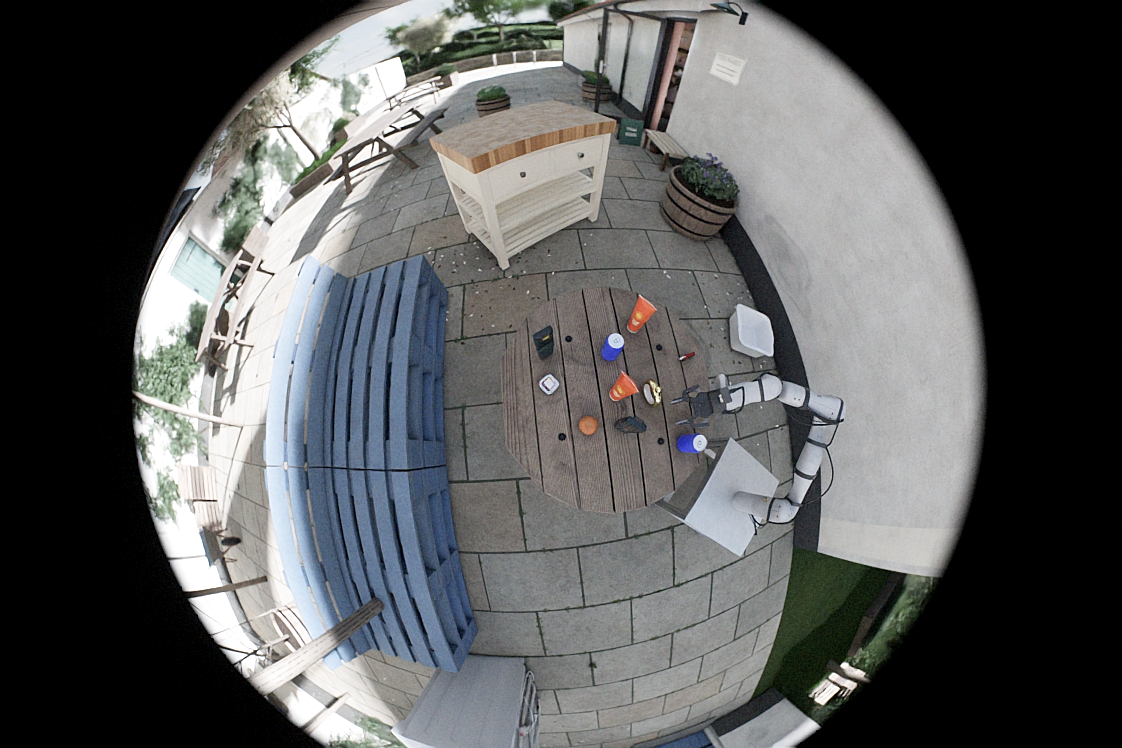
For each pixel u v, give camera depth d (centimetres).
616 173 201.7
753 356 150.7
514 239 159.7
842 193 50.1
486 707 53.5
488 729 37.0
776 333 146.7
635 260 170.1
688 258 173.0
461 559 120.5
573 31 242.4
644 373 90.7
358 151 183.0
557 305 97.0
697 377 90.6
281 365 72.9
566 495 80.2
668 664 96.7
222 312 124.7
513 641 105.7
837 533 76.9
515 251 157.4
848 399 84.8
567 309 96.6
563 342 93.2
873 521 49.8
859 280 63.4
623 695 88.3
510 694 66.3
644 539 125.0
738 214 152.4
